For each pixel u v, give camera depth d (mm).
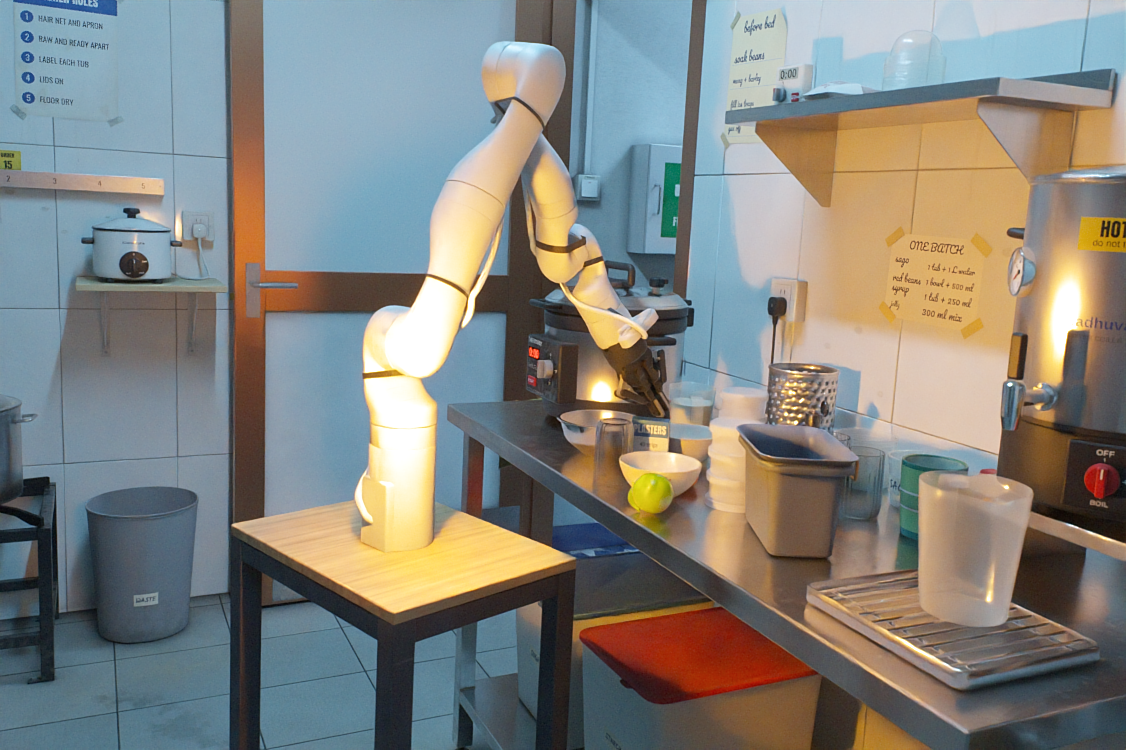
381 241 3102
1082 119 1473
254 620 1473
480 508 2242
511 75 1408
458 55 3117
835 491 1311
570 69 3312
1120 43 1418
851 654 1051
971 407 1665
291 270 2994
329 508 1550
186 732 2392
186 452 3100
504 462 2397
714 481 1694
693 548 1351
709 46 2346
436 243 1354
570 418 1888
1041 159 1467
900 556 1365
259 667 1490
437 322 1338
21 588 2925
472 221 1362
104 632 2854
